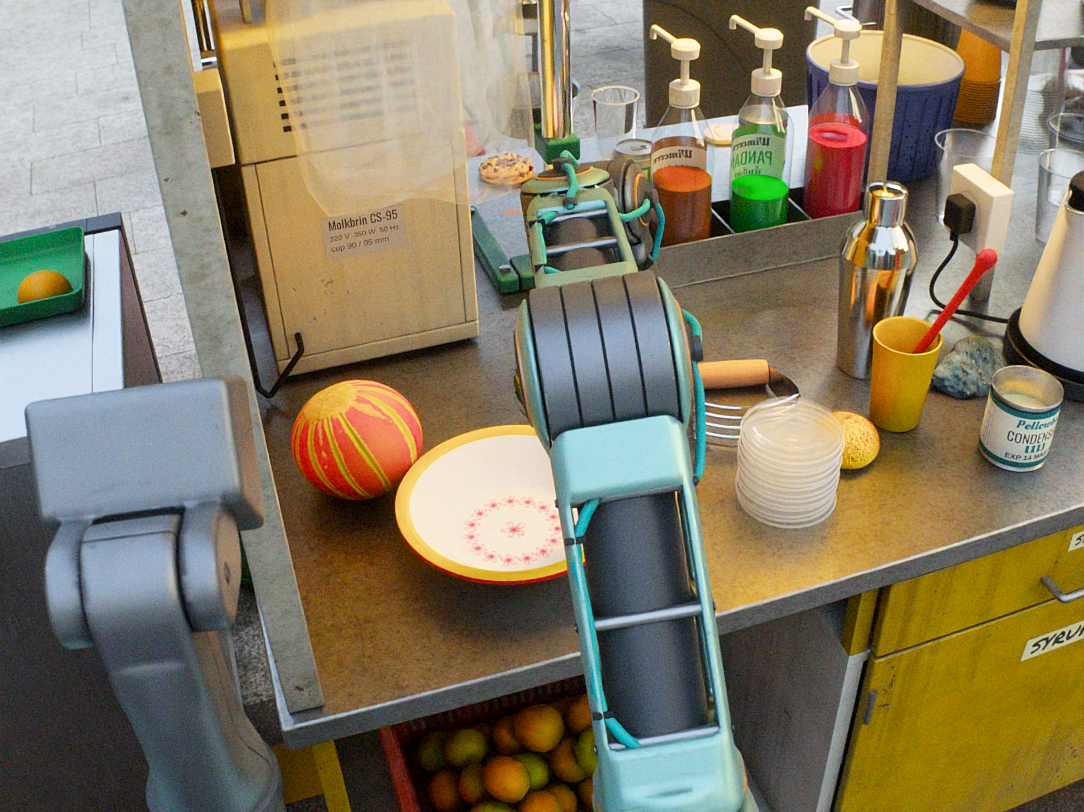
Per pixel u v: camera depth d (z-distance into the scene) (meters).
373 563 1.104
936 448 1.209
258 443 0.802
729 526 1.128
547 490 1.167
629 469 0.650
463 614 1.048
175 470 0.485
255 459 0.547
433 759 1.522
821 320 1.414
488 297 1.482
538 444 1.176
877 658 1.178
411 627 1.037
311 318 1.312
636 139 1.581
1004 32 1.287
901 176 1.699
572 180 0.867
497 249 1.532
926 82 1.773
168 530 0.457
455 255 1.325
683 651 0.664
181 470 0.485
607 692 0.680
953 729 1.308
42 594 1.345
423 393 1.321
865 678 1.203
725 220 1.565
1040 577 1.190
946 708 1.275
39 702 1.436
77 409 0.479
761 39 1.370
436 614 1.049
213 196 0.694
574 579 0.655
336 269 1.288
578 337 0.644
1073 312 1.229
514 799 1.405
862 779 1.303
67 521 0.479
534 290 0.679
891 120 1.564
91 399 0.480
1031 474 1.169
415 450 1.146
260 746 0.547
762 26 2.917
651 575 0.660
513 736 1.502
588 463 0.650
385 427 1.120
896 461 1.195
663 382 0.643
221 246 0.713
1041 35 1.281
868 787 1.318
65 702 1.449
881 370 1.198
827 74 1.649
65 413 0.478
